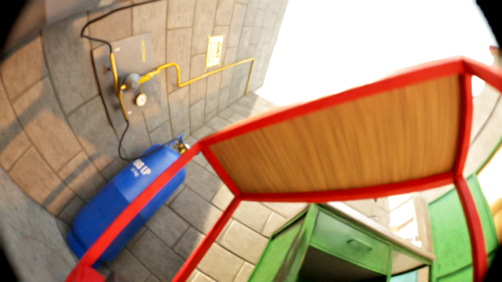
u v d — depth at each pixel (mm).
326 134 403
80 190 525
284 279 379
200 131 1450
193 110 1252
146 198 456
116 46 432
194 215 936
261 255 827
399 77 206
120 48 455
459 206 698
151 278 596
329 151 426
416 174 299
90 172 573
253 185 703
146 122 852
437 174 249
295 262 415
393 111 271
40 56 145
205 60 1045
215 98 1468
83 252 364
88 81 401
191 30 763
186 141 1331
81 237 379
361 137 353
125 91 601
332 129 385
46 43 144
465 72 87
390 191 346
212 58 1095
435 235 884
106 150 642
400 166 323
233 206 734
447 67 120
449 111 170
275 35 1864
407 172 316
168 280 622
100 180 656
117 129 665
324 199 498
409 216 1710
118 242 522
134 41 497
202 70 1081
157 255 701
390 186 355
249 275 751
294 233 617
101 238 303
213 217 960
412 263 487
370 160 370
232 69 1449
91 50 345
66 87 313
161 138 1054
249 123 469
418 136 256
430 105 203
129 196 614
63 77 282
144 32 521
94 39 299
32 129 207
